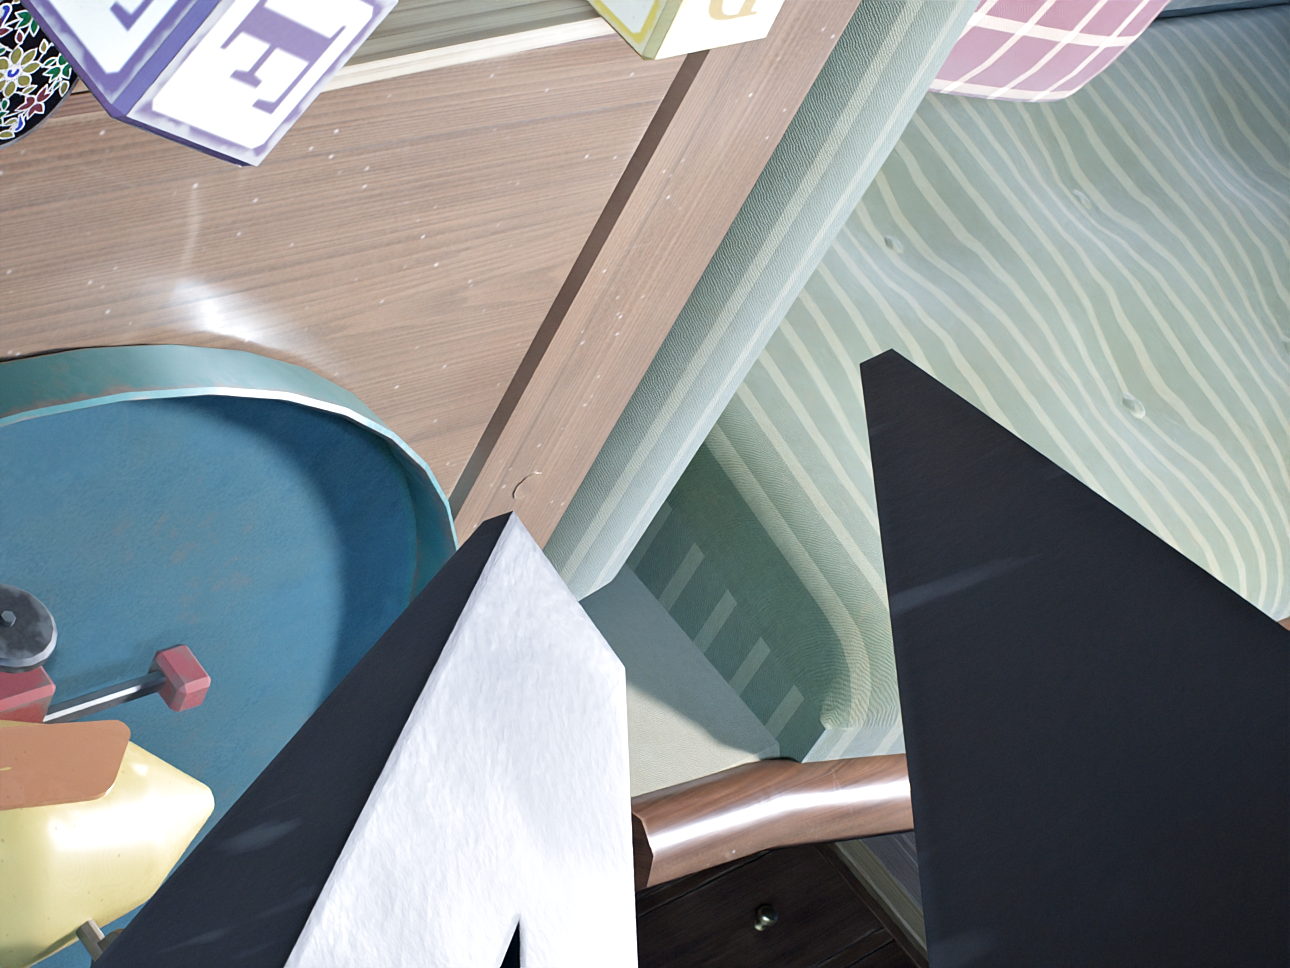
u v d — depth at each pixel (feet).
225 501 2.179
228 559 2.262
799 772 3.759
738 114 2.303
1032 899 0.205
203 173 1.823
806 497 3.847
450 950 0.292
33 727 1.941
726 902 10.123
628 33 1.807
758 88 2.291
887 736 3.844
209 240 1.893
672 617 3.920
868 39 3.018
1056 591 0.248
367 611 2.542
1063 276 4.624
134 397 1.854
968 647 0.247
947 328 4.330
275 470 2.198
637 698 3.751
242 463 2.150
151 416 1.995
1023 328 4.444
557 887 0.321
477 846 0.306
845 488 3.914
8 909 1.872
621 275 2.391
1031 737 0.227
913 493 0.284
